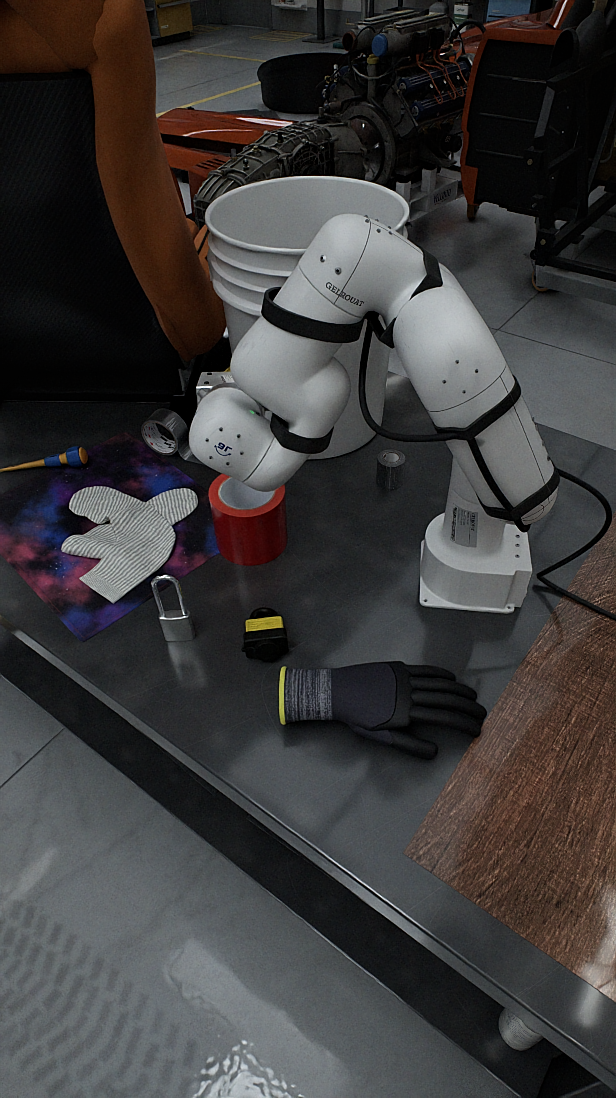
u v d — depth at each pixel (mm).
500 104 2840
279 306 616
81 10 667
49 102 749
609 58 2577
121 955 1320
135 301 1055
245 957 1312
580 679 839
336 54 5392
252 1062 1197
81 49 698
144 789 1411
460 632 895
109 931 1351
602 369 2769
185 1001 1264
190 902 1385
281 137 2714
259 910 1371
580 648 871
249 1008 1254
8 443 1217
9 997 1276
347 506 1075
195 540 1028
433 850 699
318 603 936
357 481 1118
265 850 1317
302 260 607
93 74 724
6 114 765
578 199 2731
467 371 563
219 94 6249
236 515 919
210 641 895
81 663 875
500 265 3495
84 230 925
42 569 994
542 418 2540
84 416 1271
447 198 3587
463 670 853
